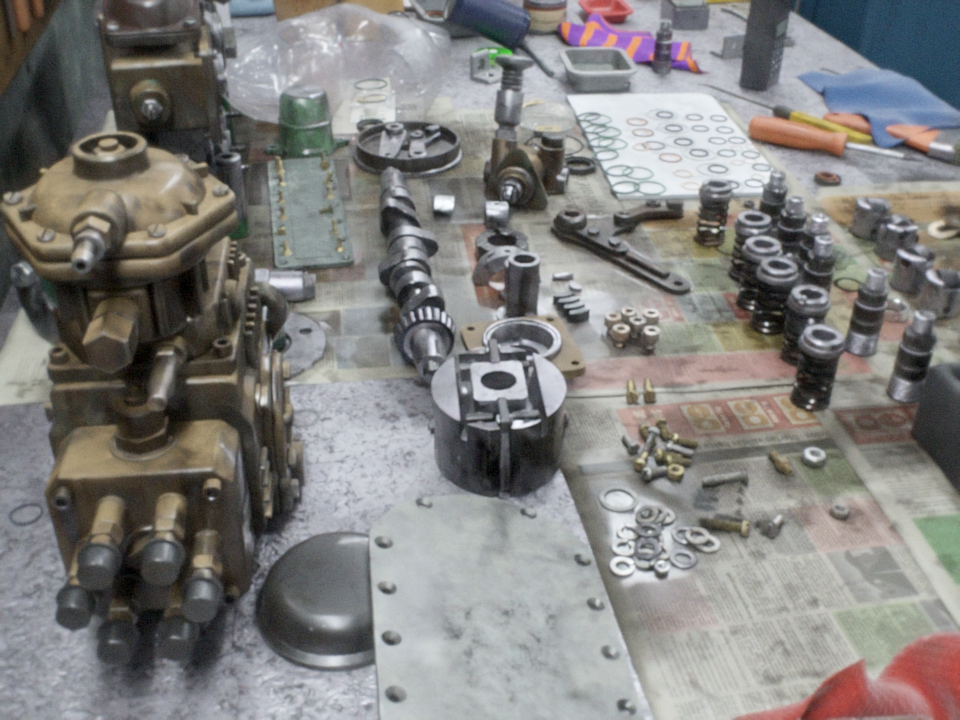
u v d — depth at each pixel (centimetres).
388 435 72.4
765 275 81.5
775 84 135.9
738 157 113.5
